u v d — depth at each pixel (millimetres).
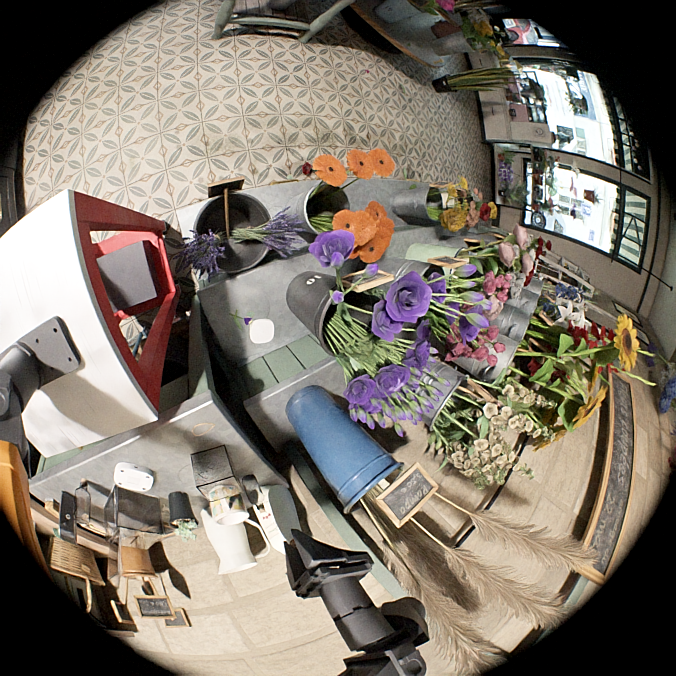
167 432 271
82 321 131
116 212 198
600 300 1112
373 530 442
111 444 217
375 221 534
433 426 539
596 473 244
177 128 488
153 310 799
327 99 738
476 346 375
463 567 165
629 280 756
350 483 367
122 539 158
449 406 591
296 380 586
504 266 893
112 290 450
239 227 705
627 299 851
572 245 1476
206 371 408
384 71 727
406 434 698
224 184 438
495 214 1071
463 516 404
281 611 234
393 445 673
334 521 438
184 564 313
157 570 255
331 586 140
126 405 194
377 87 795
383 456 406
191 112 476
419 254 887
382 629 70
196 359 443
